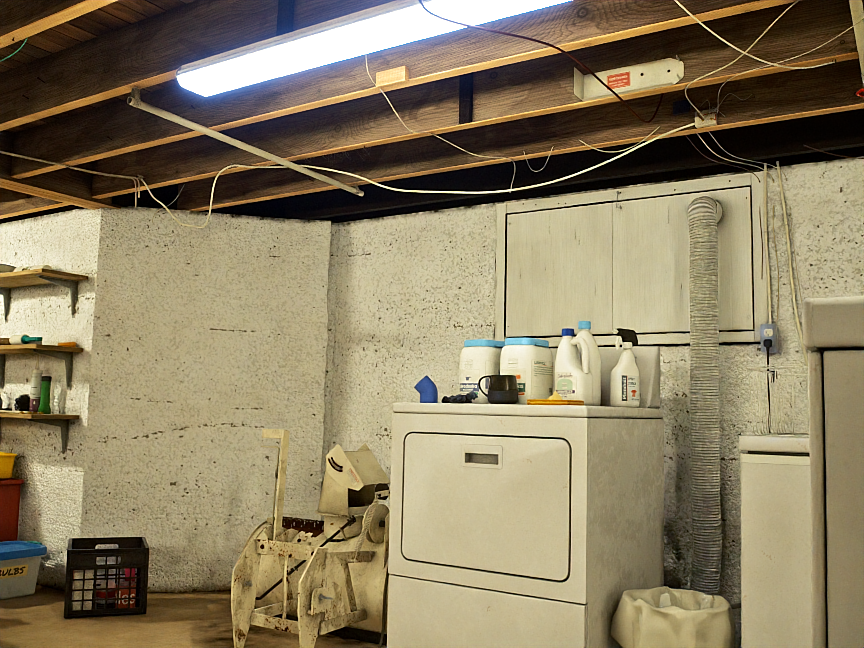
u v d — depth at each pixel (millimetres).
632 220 3461
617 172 3362
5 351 4118
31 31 2152
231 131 3433
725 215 3254
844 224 3028
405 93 2961
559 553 2393
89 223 4084
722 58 2357
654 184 3438
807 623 2149
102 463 3919
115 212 4047
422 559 2649
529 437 2496
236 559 4047
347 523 3278
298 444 4162
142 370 4012
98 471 3912
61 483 3972
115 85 2552
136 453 3966
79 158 3306
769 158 3207
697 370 3073
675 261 3344
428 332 3974
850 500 685
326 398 4247
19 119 2840
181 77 2340
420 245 4048
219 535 4039
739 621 3081
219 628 3342
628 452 2650
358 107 3073
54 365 4116
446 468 2634
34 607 3566
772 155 3046
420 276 4035
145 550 3550
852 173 3028
